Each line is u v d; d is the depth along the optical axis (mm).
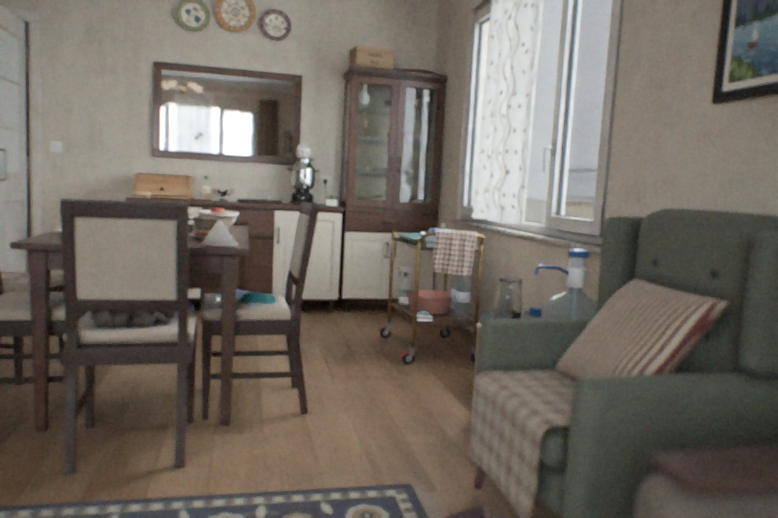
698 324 1701
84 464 2217
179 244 2135
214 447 2414
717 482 956
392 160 4969
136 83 4890
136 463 2246
